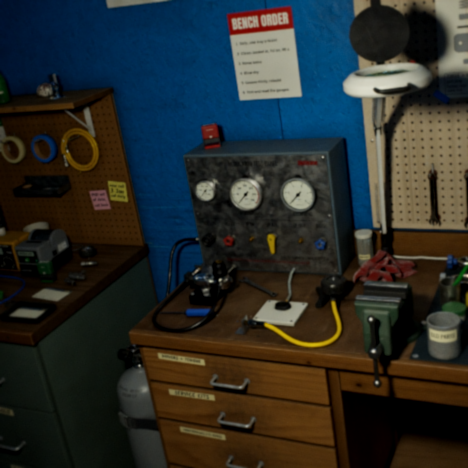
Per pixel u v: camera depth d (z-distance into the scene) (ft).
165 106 7.805
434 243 7.010
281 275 7.248
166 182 8.212
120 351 7.536
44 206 9.090
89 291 7.678
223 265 6.724
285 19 6.826
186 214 8.272
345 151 7.112
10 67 8.522
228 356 6.274
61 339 7.340
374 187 7.039
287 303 6.516
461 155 6.544
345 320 6.192
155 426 7.393
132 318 8.492
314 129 7.160
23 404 7.455
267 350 5.978
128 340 8.430
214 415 6.604
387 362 5.512
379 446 7.296
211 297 6.803
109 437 8.139
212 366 6.367
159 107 7.844
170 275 7.975
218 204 7.288
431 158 6.675
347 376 5.852
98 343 7.906
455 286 5.963
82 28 7.863
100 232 8.844
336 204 6.798
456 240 6.900
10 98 8.400
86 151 8.422
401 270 6.840
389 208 7.059
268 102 7.257
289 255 7.165
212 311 6.455
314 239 6.966
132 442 7.652
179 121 7.805
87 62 8.015
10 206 9.351
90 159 8.445
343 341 5.874
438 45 6.241
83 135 8.243
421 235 7.035
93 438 7.871
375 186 7.030
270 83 7.158
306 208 6.774
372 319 5.174
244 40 7.093
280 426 6.304
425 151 6.673
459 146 6.606
